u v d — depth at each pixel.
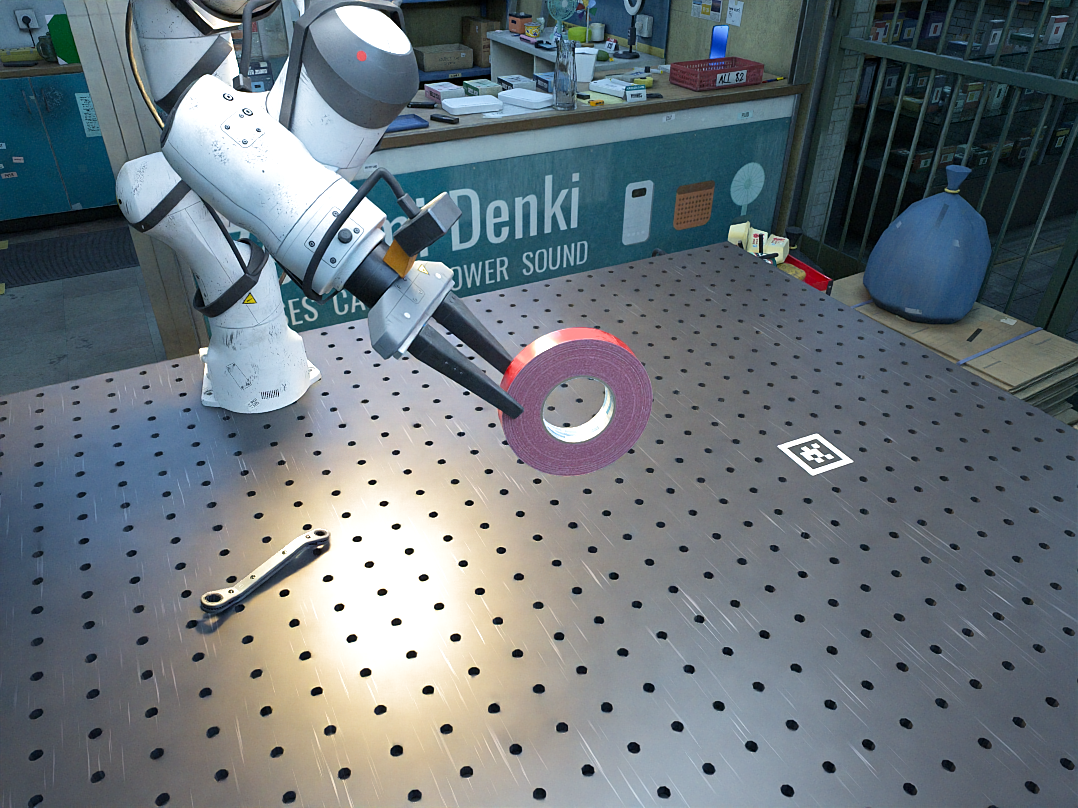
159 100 0.992
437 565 0.959
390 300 0.642
